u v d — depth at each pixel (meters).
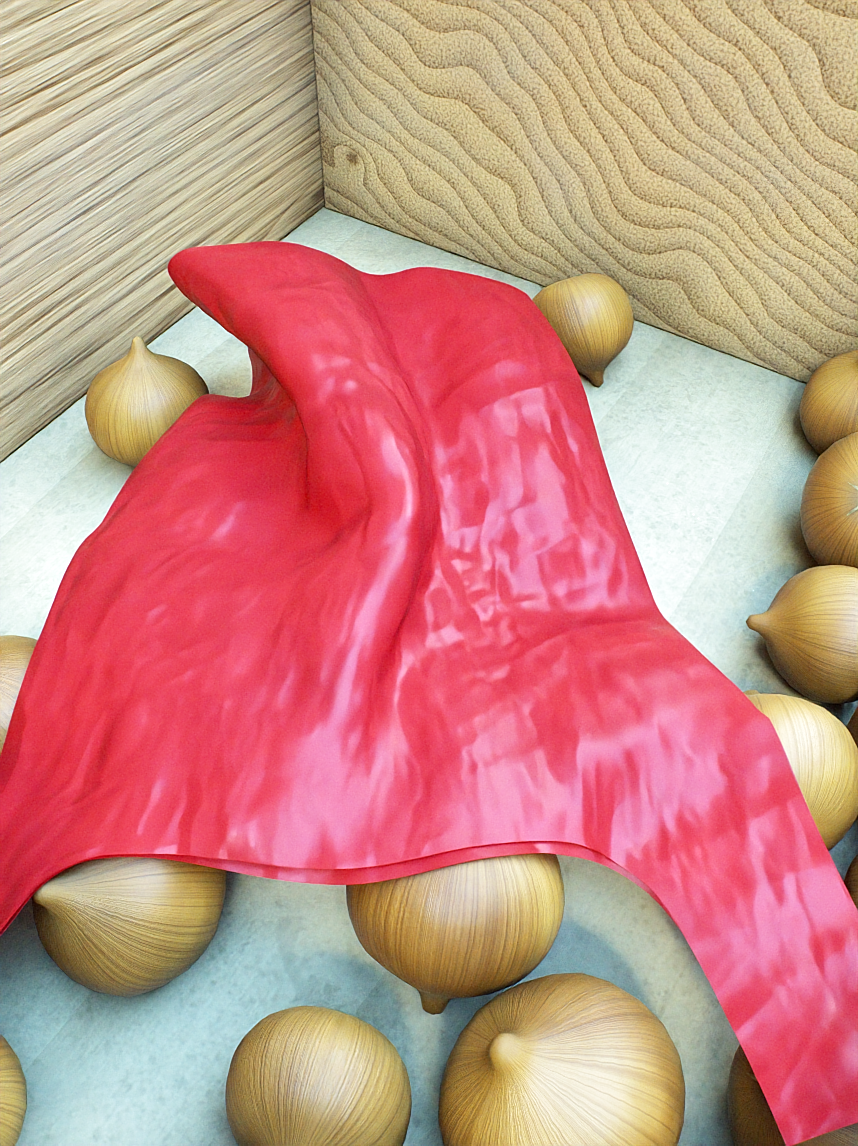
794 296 0.592
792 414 0.610
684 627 0.513
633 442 0.594
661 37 0.536
